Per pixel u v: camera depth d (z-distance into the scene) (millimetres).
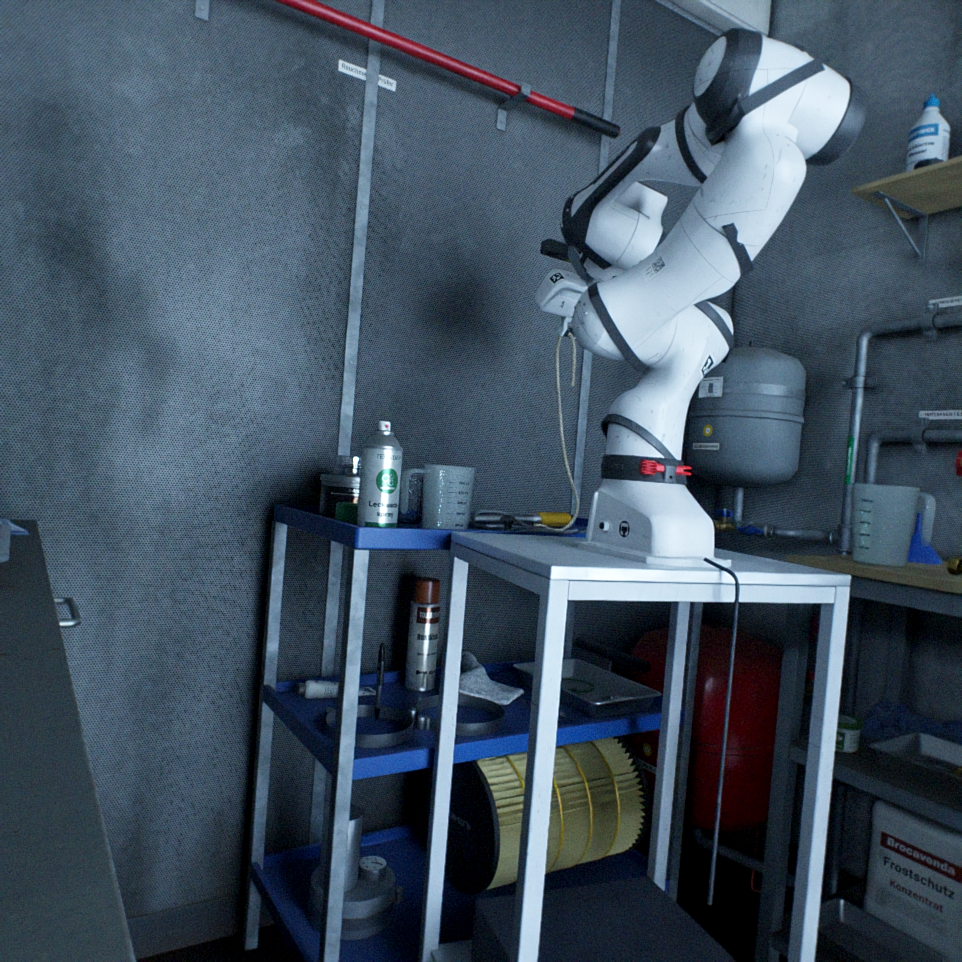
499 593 1843
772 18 2157
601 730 1418
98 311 1339
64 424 1322
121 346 1363
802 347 2018
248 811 1541
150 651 1421
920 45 1787
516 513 1855
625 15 1943
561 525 1795
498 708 1476
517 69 1777
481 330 1769
